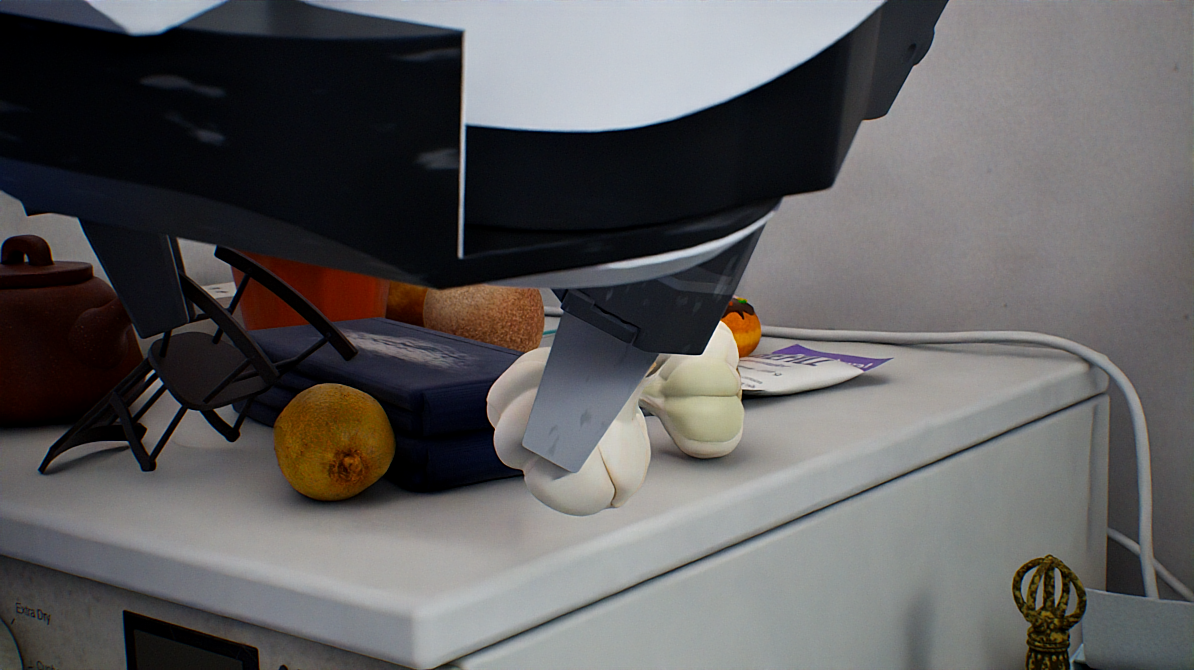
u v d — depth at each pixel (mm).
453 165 194
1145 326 991
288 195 189
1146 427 999
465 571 557
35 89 189
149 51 183
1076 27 992
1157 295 984
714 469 697
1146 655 791
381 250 195
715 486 667
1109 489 1020
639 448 541
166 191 191
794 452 725
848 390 869
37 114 191
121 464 734
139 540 613
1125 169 986
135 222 206
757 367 874
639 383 530
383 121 187
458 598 535
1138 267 989
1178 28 955
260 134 185
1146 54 968
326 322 728
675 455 725
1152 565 918
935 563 805
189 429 809
